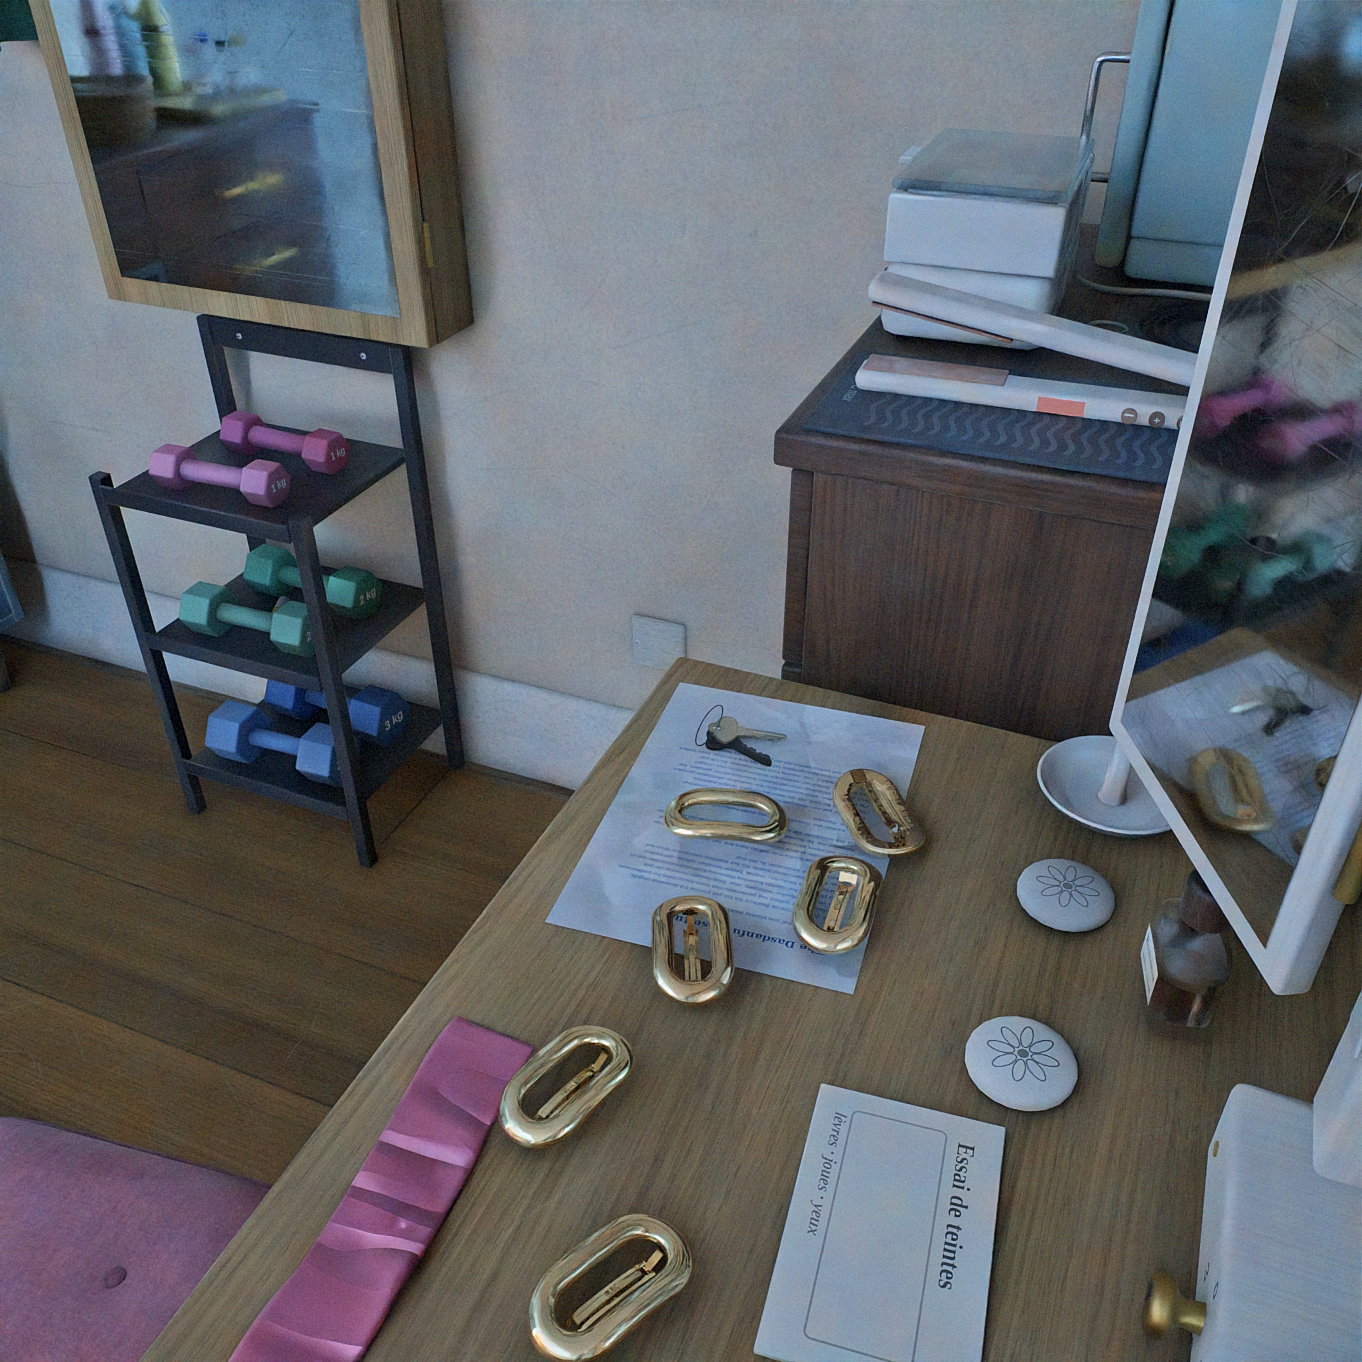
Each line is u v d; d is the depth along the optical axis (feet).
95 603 7.124
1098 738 2.555
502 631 6.082
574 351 5.090
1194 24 3.082
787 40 4.143
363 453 5.555
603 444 5.277
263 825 6.189
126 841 6.094
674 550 5.428
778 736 2.625
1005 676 2.777
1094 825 2.332
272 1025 5.166
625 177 4.612
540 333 5.106
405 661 6.412
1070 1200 1.761
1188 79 3.148
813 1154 1.811
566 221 4.797
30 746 6.717
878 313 4.517
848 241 4.420
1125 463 2.495
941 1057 1.964
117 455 6.472
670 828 2.350
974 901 2.246
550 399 5.259
